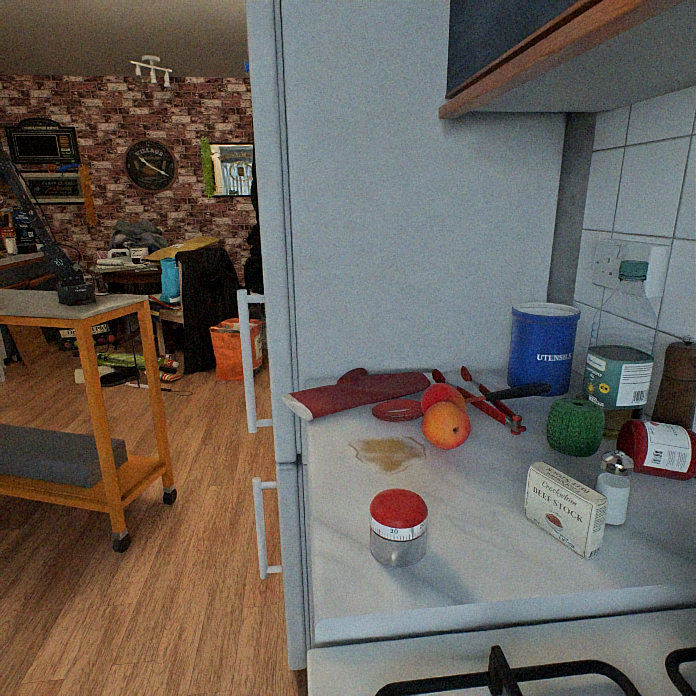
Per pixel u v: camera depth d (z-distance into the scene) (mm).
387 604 451
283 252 977
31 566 1750
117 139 4415
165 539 1881
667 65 595
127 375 3517
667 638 438
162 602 1585
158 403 1951
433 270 1021
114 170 4487
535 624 467
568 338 886
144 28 3108
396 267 1010
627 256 817
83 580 1682
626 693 378
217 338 3439
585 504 490
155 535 1904
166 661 1381
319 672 410
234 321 3819
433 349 1073
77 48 3494
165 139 4459
